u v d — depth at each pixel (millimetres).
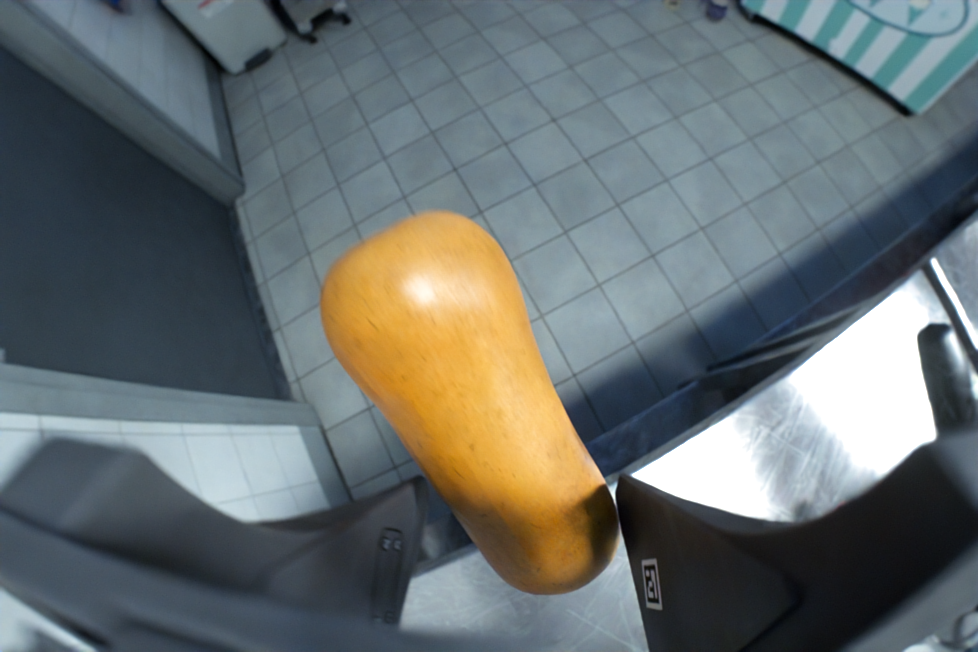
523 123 1417
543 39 1495
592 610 316
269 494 893
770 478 312
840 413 309
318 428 1290
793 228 1171
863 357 314
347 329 101
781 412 322
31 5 601
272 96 1690
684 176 1274
